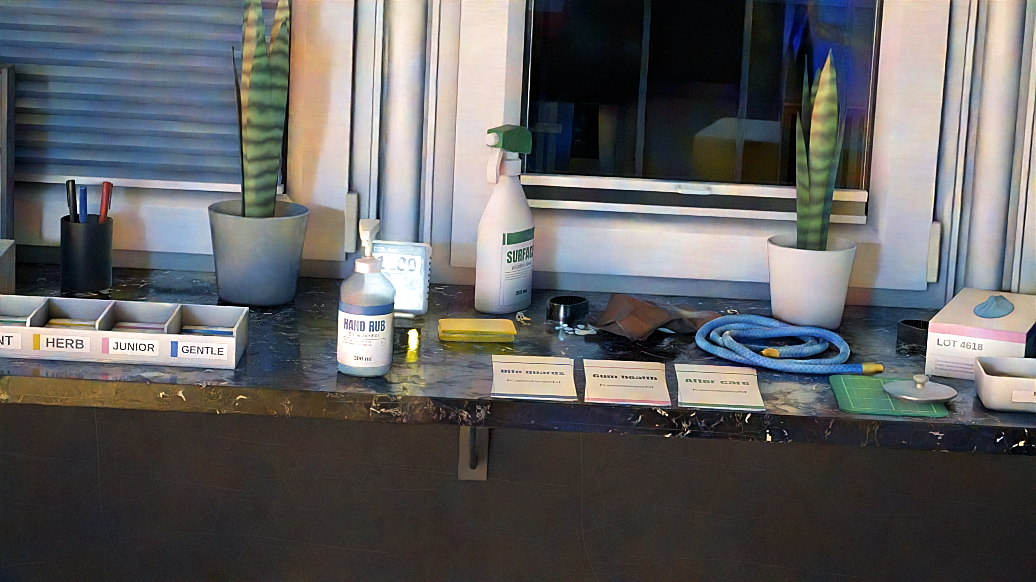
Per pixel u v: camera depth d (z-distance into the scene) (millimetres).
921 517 3697
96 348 3282
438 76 3764
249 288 3619
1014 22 3722
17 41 3753
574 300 3690
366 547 3725
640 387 3279
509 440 3687
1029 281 3798
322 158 3773
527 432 3684
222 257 3623
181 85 3768
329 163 3774
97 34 3763
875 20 3725
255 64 3560
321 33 3735
